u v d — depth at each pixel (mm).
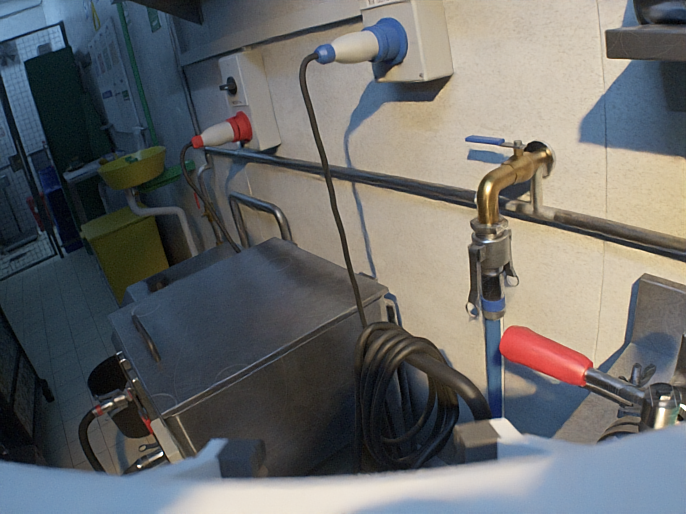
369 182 983
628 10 438
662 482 56
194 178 1959
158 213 1850
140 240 2603
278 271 1042
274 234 1492
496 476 70
